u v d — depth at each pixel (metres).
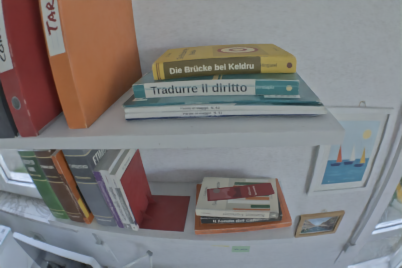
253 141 0.281
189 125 0.302
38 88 0.316
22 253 1.008
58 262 0.816
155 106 0.318
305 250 0.889
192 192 0.677
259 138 0.279
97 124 0.332
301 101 0.291
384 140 0.569
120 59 0.424
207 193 0.581
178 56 0.356
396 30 0.419
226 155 0.659
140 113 0.318
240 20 0.473
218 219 0.537
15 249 0.958
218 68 0.324
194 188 0.692
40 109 0.325
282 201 0.588
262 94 0.314
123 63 0.439
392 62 0.465
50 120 0.352
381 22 0.419
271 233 0.523
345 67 0.496
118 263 1.093
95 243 0.962
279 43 0.490
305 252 0.898
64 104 0.305
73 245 1.070
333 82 0.520
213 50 0.381
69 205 0.542
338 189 0.681
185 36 0.502
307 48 0.487
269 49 0.369
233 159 0.664
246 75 0.325
